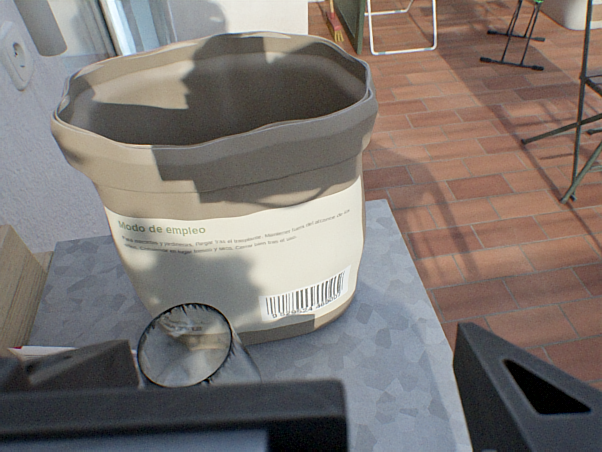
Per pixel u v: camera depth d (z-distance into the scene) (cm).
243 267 40.2
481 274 163.6
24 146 70.9
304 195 36.4
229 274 40.5
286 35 41.2
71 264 60.6
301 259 41.3
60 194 81.7
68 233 82.8
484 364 10.5
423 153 213.8
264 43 41.9
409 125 230.1
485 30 309.2
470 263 167.2
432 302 155.3
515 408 9.2
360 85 39.6
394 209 187.5
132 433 6.2
